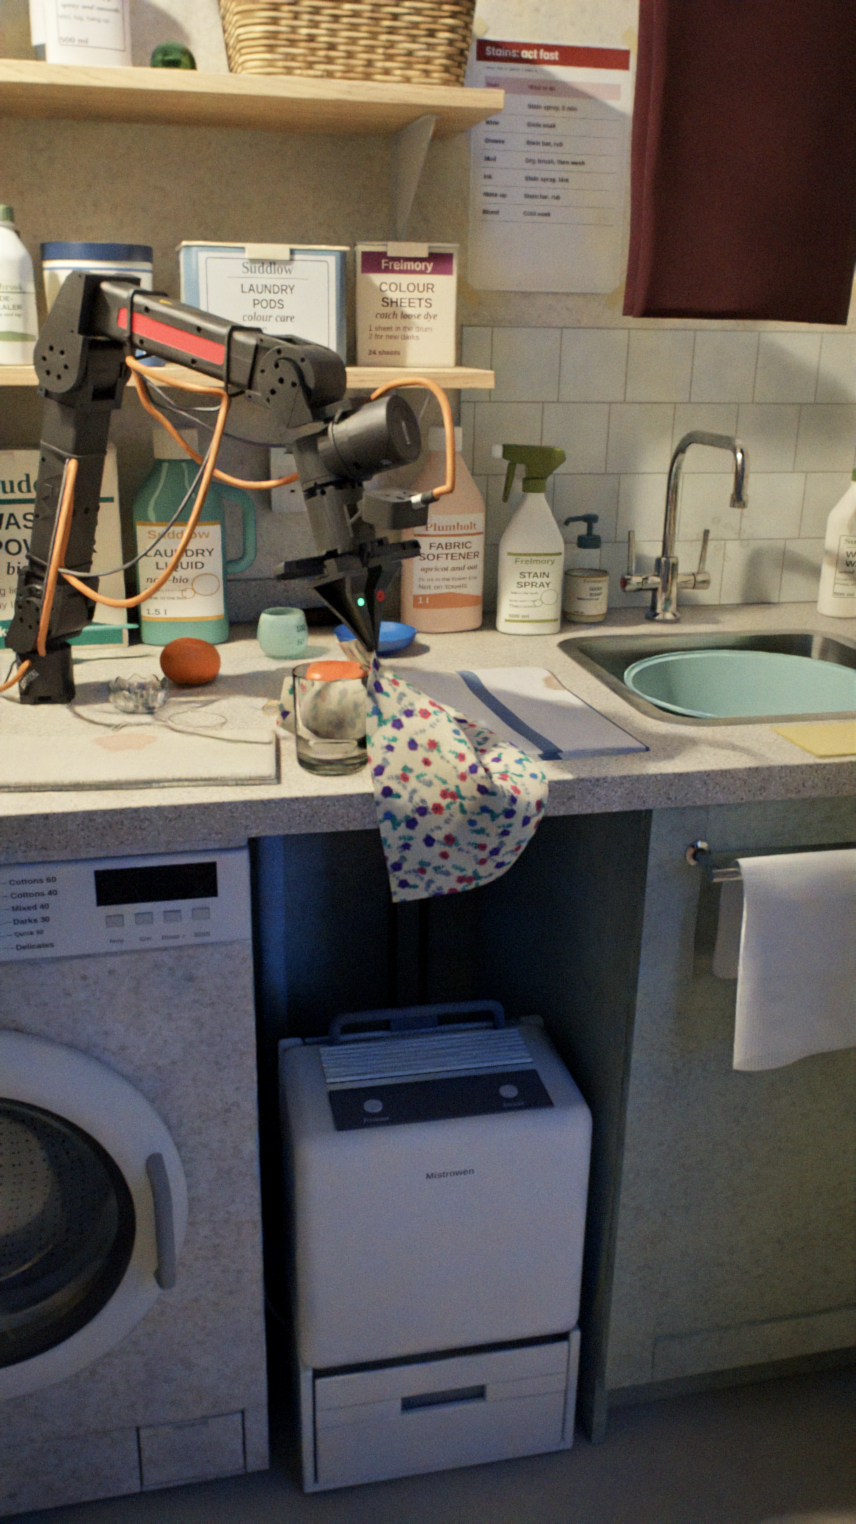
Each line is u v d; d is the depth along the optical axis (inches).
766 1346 59.08
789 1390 62.92
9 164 59.17
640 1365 57.63
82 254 54.51
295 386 43.05
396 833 44.57
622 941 51.72
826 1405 62.08
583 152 64.70
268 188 62.01
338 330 57.67
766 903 47.01
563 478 70.00
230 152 61.10
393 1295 53.52
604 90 63.93
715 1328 58.30
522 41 62.32
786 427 71.96
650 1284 56.10
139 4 58.20
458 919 78.16
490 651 63.16
